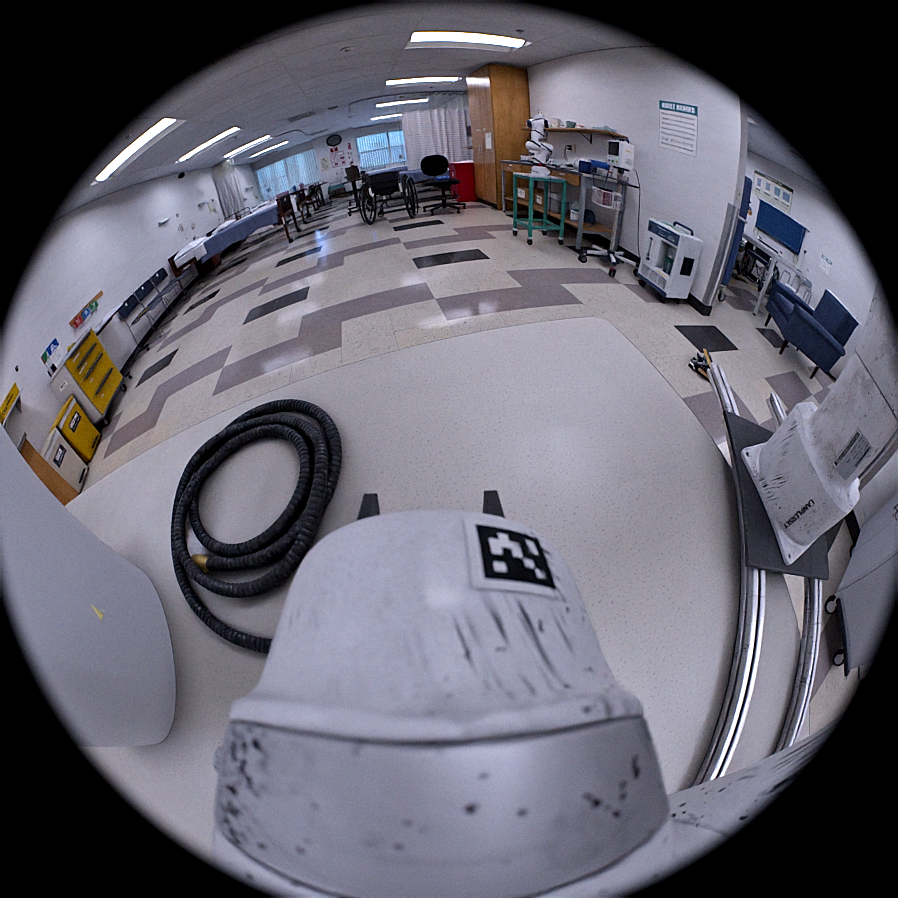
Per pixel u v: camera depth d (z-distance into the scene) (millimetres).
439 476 264
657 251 1608
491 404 304
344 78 1417
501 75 1529
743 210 1070
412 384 328
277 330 1888
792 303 1385
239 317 2190
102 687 65
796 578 678
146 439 1457
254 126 2064
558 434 279
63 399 1135
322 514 251
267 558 220
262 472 280
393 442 287
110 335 1881
